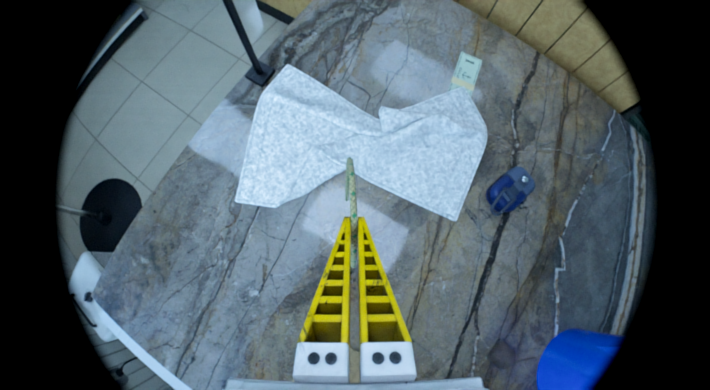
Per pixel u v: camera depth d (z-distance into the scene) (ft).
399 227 2.040
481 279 1.993
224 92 4.775
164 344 1.786
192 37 4.995
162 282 1.873
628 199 2.194
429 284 1.969
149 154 4.484
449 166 2.143
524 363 1.880
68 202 4.222
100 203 4.184
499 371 1.863
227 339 1.824
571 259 2.055
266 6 4.942
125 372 2.928
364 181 2.097
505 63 2.389
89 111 4.595
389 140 2.079
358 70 2.287
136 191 4.319
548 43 2.546
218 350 1.805
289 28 2.346
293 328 1.865
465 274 1.995
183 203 1.996
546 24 2.384
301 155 2.101
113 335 2.578
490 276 2.000
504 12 2.571
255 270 1.929
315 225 2.013
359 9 2.425
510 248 2.049
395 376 0.290
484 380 1.847
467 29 2.445
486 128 2.226
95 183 4.328
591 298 1.998
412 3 2.474
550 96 2.349
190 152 2.076
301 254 1.967
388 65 2.312
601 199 2.175
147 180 4.393
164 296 1.854
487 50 2.407
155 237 1.934
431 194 2.090
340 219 2.031
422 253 2.011
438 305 1.942
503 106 2.293
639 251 2.100
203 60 4.895
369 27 2.386
